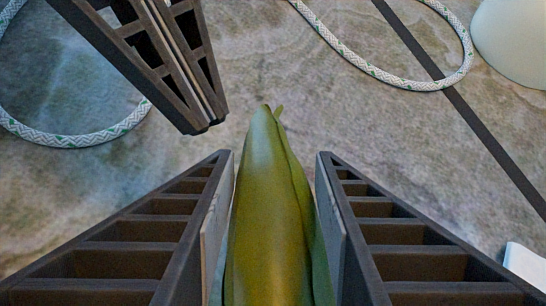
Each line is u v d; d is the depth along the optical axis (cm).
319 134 32.1
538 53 36.7
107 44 11.9
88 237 8.5
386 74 35.7
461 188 32.2
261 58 34.8
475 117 36.3
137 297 6.9
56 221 25.1
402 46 39.1
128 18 12.5
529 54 37.1
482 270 8.0
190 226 9.1
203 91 12.8
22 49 30.7
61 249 8.0
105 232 9.0
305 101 33.5
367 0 41.4
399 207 10.6
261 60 34.7
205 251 9.2
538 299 6.9
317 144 31.6
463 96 37.3
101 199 26.3
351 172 13.1
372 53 37.8
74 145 27.2
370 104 34.7
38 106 28.6
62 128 28.2
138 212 10.1
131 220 9.4
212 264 10.3
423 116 35.2
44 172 26.4
